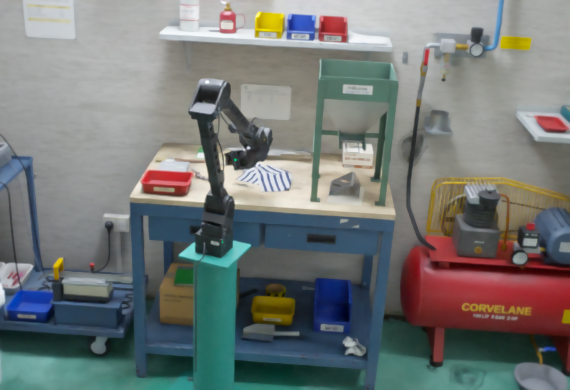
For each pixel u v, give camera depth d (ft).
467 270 9.799
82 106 10.358
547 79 9.811
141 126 10.421
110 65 10.103
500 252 9.981
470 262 9.690
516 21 9.543
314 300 10.277
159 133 10.445
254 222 8.673
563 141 8.973
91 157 10.653
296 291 10.883
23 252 11.340
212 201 7.588
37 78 10.239
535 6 9.456
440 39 9.673
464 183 10.072
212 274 7.663
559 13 9.472
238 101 10.191
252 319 10.132
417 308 9.805
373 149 10.343
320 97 8.250
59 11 9.851
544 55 9.691
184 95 10.205
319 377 9.844
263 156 8.420
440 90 9.957
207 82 6.984
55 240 11.223
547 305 9.669
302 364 9.431
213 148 7.159
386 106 8.288
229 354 8.162
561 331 9.877
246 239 8.788
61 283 9.675
